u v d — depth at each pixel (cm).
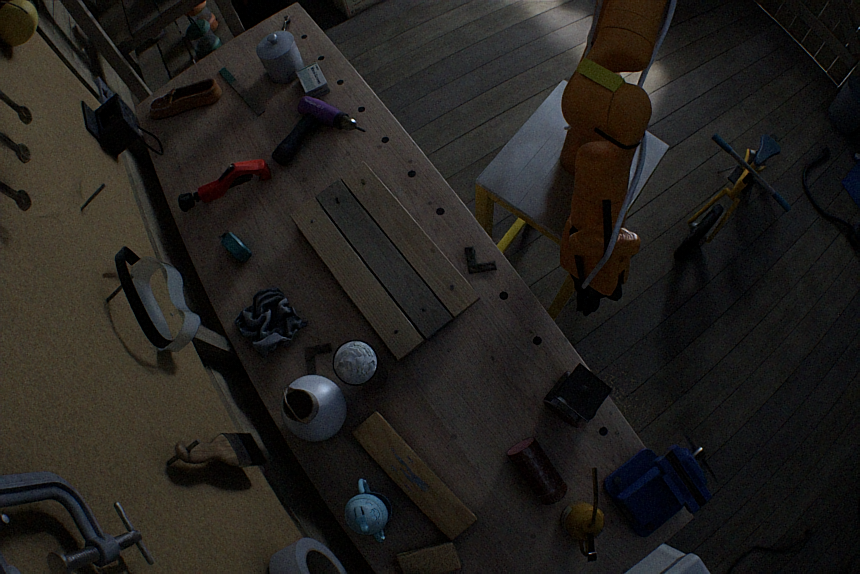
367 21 250.5
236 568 50.2
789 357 193.2
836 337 194.3
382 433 102.1
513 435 104.2
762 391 189.9
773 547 169.4
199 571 42.9
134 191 115.2
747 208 213.6
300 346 110.8
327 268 115.7
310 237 113.9
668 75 235.6
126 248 66.0
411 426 105.4
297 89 130.7
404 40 245.0
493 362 108.7
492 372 108.1
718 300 201.9
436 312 108.2
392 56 242.1
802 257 206.0
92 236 64.9
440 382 107.8
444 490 98.4
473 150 224.5
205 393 77.1
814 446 180.9
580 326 201.2
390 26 248.5
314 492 115.1
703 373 193.6
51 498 26.1
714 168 219.7
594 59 54.3
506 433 104.4
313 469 103.2
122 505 38.4
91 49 126.1
